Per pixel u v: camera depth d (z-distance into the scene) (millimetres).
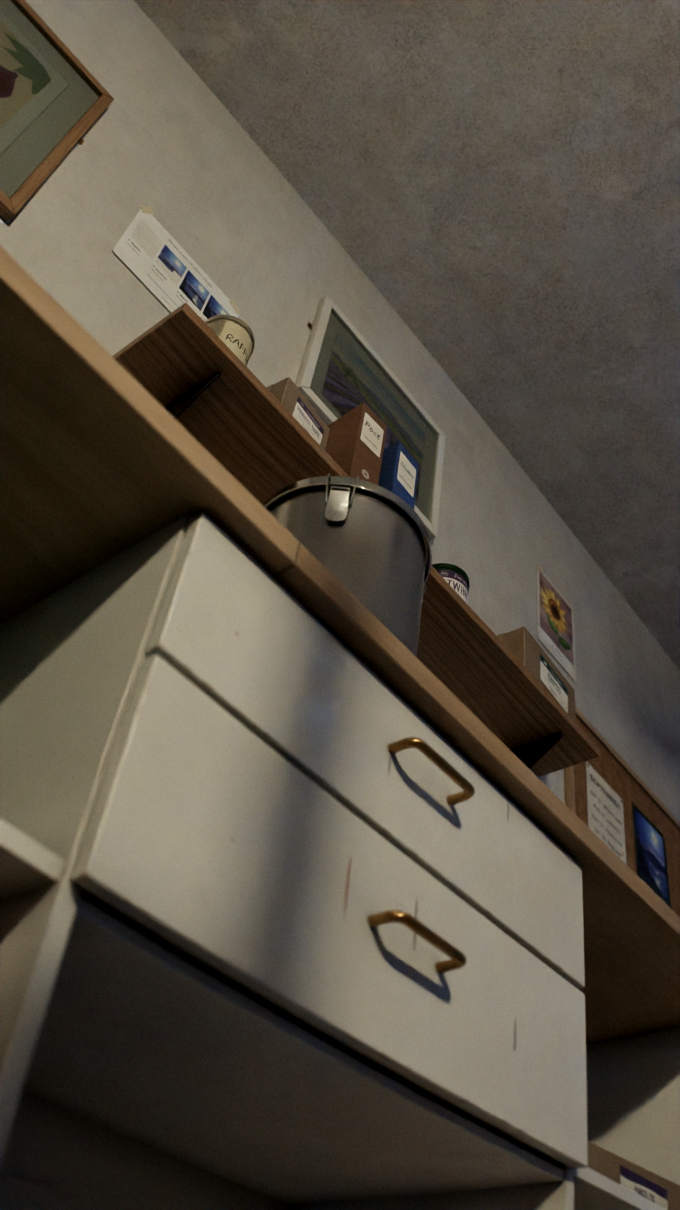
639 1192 1287
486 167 2522
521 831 1247
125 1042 889
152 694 827
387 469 1992
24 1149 1013
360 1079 885
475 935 1072
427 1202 1146
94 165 1904
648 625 3590
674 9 2195
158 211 2029
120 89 2097
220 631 930
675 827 3032
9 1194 977
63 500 999
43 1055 949
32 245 1660
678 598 3483
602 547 3363
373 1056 882
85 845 727
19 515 1020
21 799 830
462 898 1096
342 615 1069
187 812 807
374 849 989
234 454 1768
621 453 3093
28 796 825
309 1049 845
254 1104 972
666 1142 1580
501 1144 998
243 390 1673
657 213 2550
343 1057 867
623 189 2517
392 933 958
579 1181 1104
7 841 689
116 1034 878
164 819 783
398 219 2650
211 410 1708
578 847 1328
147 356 1645
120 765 770
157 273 1933
